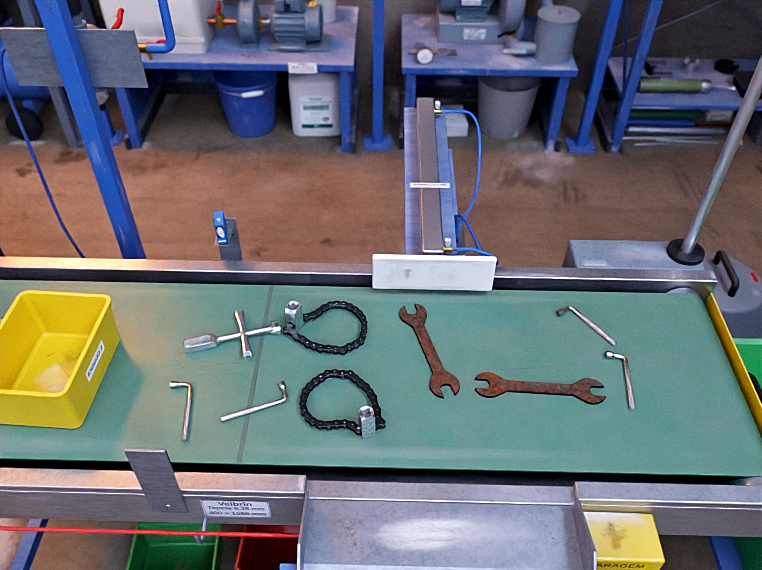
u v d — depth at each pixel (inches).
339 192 111.22
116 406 43.83
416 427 42.83
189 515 41.37
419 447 41.82
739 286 70.18
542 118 122.85
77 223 105.46
